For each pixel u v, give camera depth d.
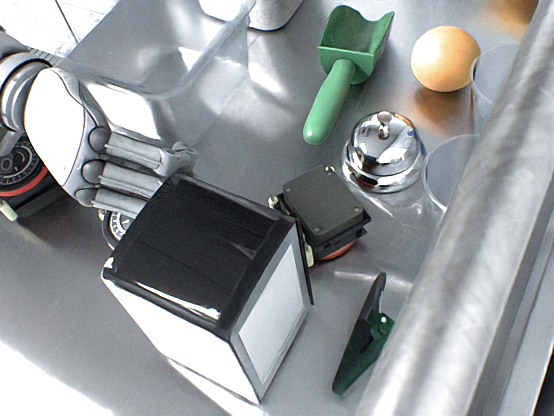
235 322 0.350
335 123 0.620
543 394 0.420
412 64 0.605
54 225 0.595
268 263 0.365
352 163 0.570
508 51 0.644
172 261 0.375
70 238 0.583
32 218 0.604
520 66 0.127
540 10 0.137
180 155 0.436
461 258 0.102
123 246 0.387
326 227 0.494
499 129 0.117
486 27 0.669
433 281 0.101
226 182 0.596
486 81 0.625
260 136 0.624
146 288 0.371
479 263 0.101
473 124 0.595
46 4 1.599
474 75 0.592
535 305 0.381
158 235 0.387
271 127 0.629
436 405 0.089
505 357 0.426
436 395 0.090
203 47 0.715
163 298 0.366
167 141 0.638
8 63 0.462
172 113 0.660
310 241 0.508
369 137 0.549
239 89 0.667
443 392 0.090
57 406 0.490
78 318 0.533
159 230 0.389
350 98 0.637
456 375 0.092
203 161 0.616
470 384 0.093
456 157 0.576
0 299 0.555
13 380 0.508
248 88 0.666
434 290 0.100
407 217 0.546
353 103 0.633
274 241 0.373
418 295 0.101
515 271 0.106
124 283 0.378
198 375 0.489
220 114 0.650
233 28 0.727
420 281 0.104
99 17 1.495
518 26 0.664
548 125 0.116
